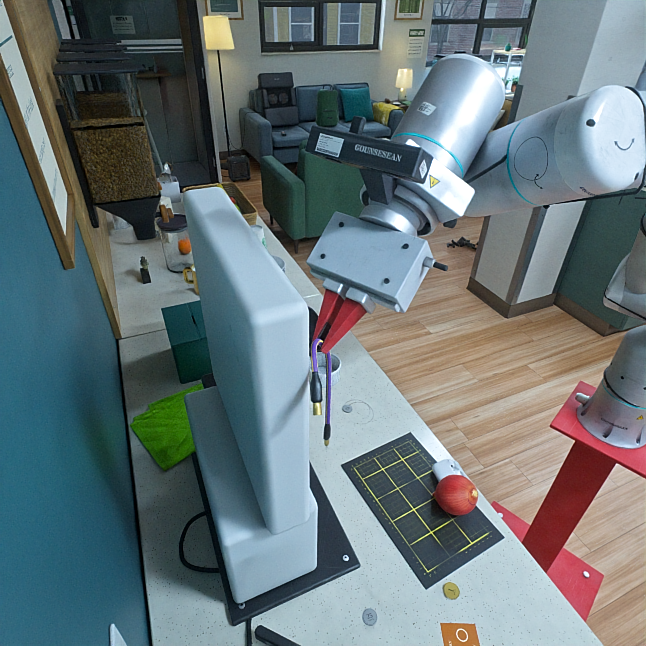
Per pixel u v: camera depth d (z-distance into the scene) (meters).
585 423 1.125
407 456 0.939
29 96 0.784
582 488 1.224
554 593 0.731
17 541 0.306
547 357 2.631
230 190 2.046
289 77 5.122
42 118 0.866
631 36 2.116
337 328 0.491
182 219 1.492
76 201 1.013
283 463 0.510
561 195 0.468
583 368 2.558
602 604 1.564
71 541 0.422
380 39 5.694
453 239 3.894
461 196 0.476
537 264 2.774
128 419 1.012
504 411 2.282
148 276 1.471
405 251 0.478
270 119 5.131
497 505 1.845
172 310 1.137
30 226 0.568
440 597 0.723
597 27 2.021
